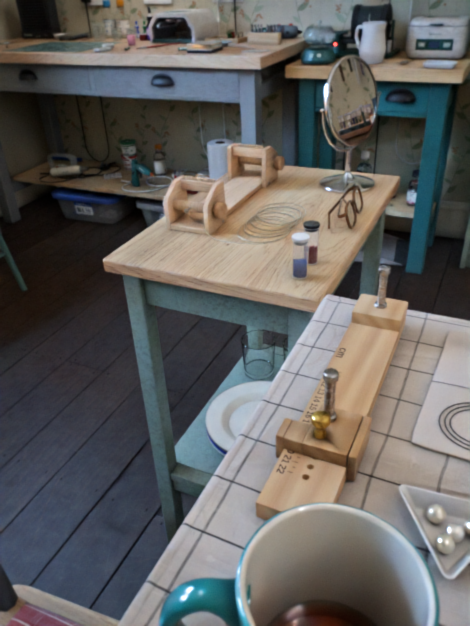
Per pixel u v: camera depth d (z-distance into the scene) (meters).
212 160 2.360
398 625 0.258
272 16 2.344
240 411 1.182
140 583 1.149
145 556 1.201
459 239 2.455
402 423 0.442
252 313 0.798
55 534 1.259
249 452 0.423
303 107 2.069
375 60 1.923
